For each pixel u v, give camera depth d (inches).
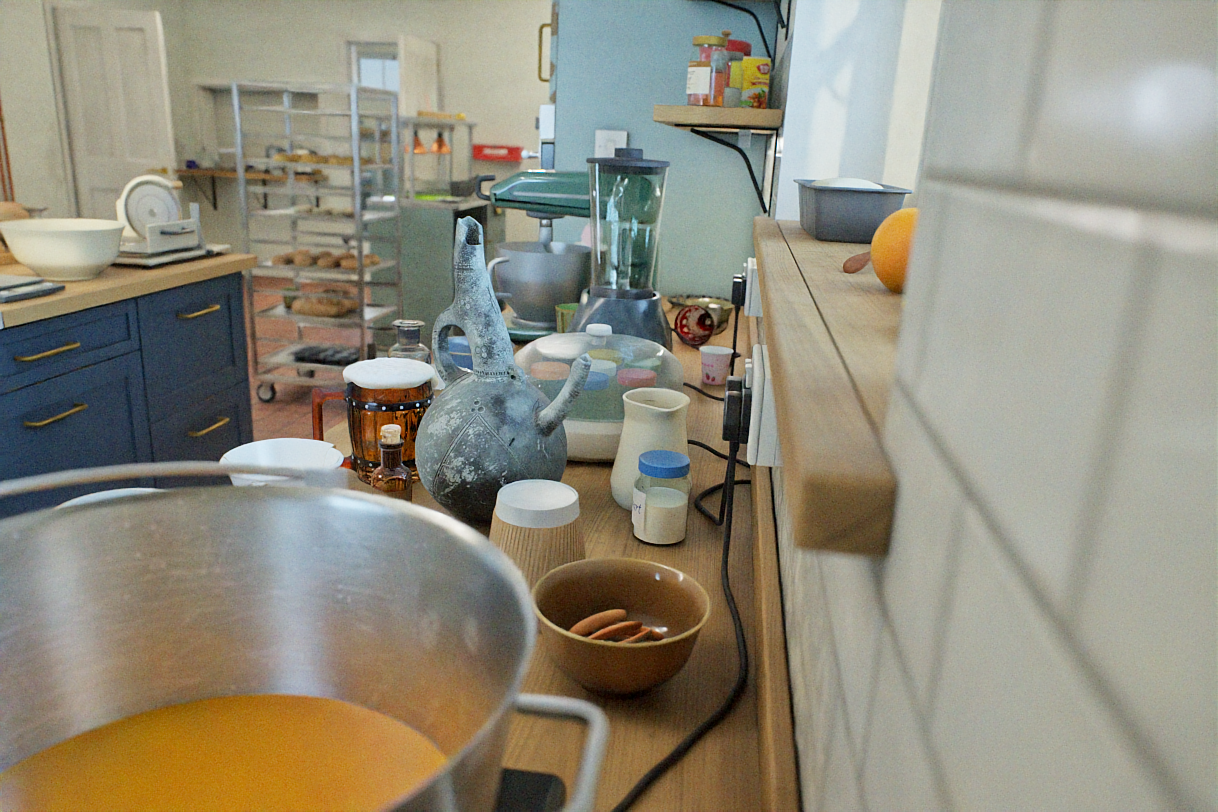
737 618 32.07
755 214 97.25
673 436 40.67
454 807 12.08
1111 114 6.49
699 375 66.69
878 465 13.28
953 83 11.51
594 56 95.15
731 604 33.05
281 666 20.17
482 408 37.13
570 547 31.00
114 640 18.97
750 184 96.47
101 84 248.84
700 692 28.06
